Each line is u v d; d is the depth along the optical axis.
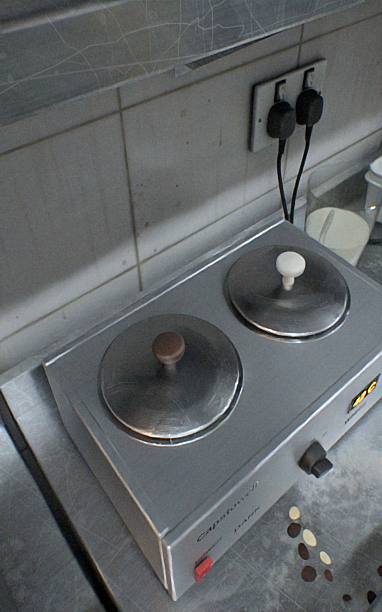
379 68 0.807
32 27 0.146
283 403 0.453
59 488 0.540
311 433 0.466
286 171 0.779
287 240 0.618
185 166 0.622
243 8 0.195
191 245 0.713
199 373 0.460
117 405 0.442
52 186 0.507
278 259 0.528
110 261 0.619
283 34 0.618
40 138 0.471
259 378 0.473
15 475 0.551
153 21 0.171
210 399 0.443
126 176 0.566
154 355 0.444
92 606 0.461
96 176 0.538
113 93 0.499
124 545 0.499
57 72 0.158
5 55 0.145
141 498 0.392
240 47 0.441
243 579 0.476
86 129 0.500
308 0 0.217
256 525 0.511
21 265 0.532
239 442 0.426
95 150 0.520
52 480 0.547
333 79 0.737
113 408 0.441
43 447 0.574
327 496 0.532
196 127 0.600
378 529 0.508
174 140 0.587
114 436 0.431
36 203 0.505
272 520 0.515
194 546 0.401
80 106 0.482
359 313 0.531
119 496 0.448
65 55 0.157
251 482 0.416
